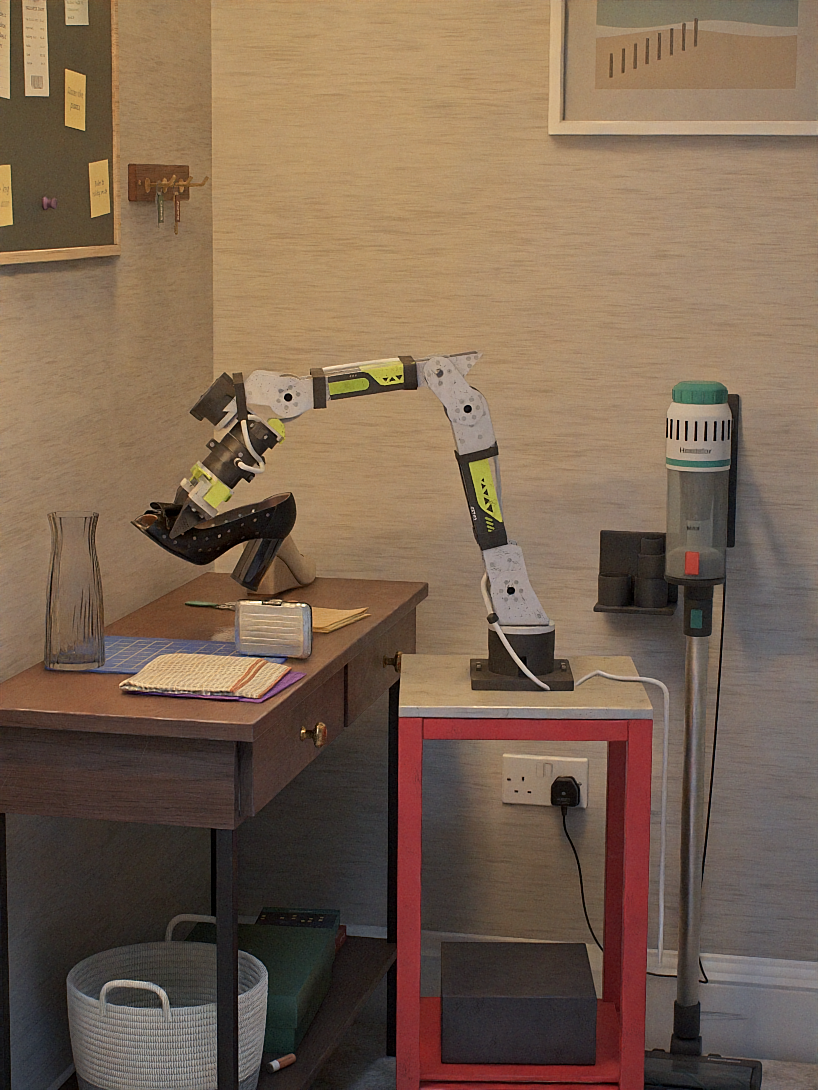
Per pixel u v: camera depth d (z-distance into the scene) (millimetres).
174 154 3536
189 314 3642
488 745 3773
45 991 3141
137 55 3350
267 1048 3225
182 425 3631
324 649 3104
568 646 3716
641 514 3655
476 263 3653
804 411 3572
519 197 3622
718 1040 3743
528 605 3113
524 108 3598
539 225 3621
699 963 3723
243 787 2733
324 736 2932
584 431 3656
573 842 3765
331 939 3463
